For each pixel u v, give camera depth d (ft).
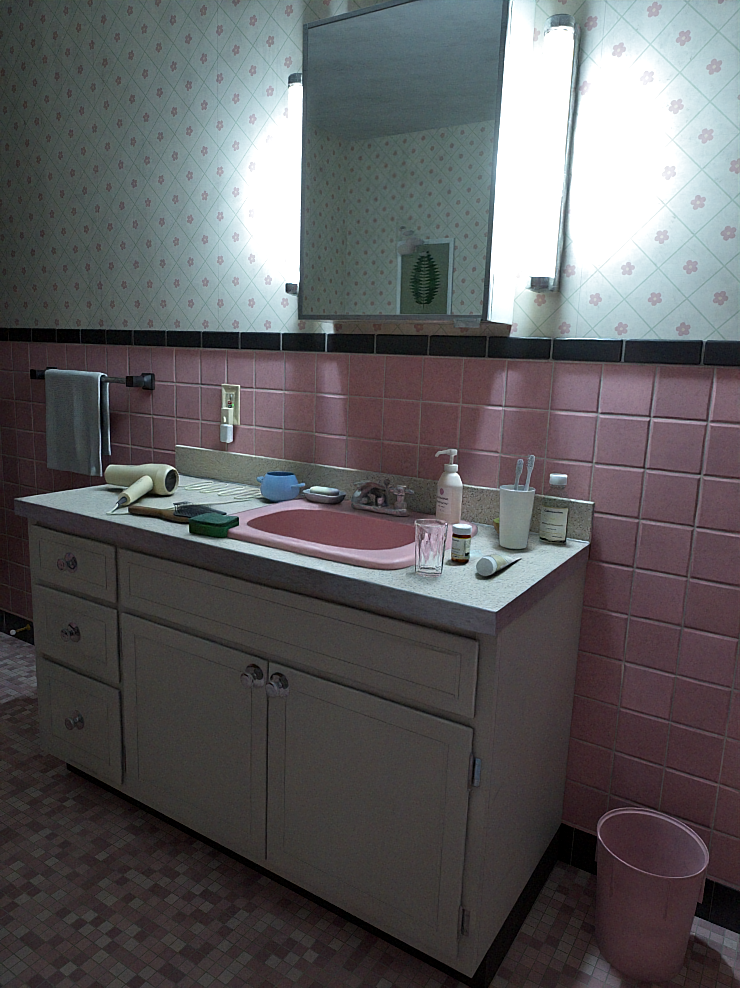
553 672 4.767
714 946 4.837
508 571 4.313
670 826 4.888
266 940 4.748
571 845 5.538
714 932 4.957
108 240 7.452
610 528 5.038
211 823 5.141
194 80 6.528
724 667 4.761
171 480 6.141
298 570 4.279
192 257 6.850
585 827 5.463
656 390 4.745
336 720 4.365
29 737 7.089
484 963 4.367
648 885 4.376
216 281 6.729
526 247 5.104
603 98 4.691
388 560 4.261
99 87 7.204
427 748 4.030
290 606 4.436
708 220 4.465
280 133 6.102
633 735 5.160
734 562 4.637
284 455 6.548
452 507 5.198
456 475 5.192
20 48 7.775
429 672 3.950
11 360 8.641
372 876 4.386
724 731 4.818
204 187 6.645
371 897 4.408
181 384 7.136
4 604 9.511
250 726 4.774
